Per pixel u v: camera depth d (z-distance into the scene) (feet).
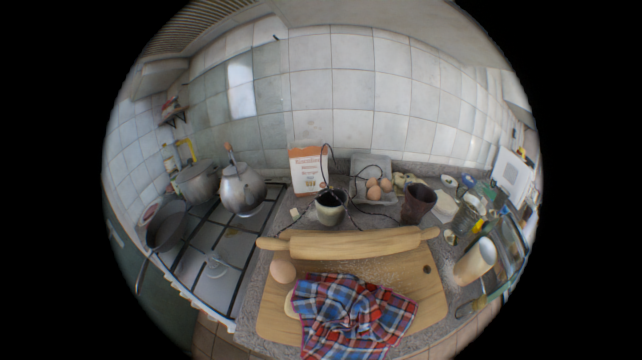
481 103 0.860
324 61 1.140
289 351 0.287
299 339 0.347
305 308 0.463
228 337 1.079
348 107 1.419
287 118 1.547
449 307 0.313
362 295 0.509
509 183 0.726
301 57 1.122
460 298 0.315
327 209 0.954
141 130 0.731
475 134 1.195
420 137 1.475
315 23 0.800
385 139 1.571
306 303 0.486
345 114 1.468
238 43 0.934
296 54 1.100
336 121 1.524
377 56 1.026
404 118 1.386
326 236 0.775
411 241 0.697
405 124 1.424
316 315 0.447
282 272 0.588
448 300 0.365
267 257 0.857
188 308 1.070
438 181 1.598
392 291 0.521
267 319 0.433
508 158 0.727
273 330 0.378
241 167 1.217
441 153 1.530
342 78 1.238
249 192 1.056
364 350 0.266
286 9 0.482
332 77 1.246
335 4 0.447
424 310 0.371
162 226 0.842
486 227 0.441
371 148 1.659
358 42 0.957
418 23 0.406
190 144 1.647
